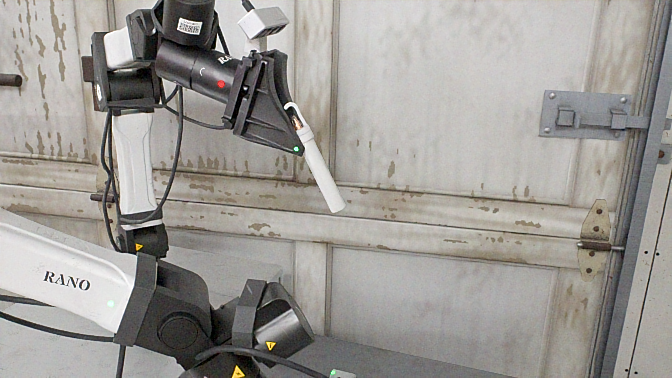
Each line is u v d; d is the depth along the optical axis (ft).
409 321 4.904
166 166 4.834
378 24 4.231
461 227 4.563
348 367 3.441
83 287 1.859
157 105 3.462
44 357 3.299
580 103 4.113
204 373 2.038
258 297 2.064
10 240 1.771
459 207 4.492
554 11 4.010
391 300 4.874
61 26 4.643
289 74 4.450
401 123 4.418
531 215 4.417
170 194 4.877
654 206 4.375
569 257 4.464
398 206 4.573
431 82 4.290
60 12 4.609
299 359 3.497
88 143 4.888
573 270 4.491
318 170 2.625
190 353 1.950
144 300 1.875
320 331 5.030
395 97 4.367
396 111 4.397
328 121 4.466
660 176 4.303
